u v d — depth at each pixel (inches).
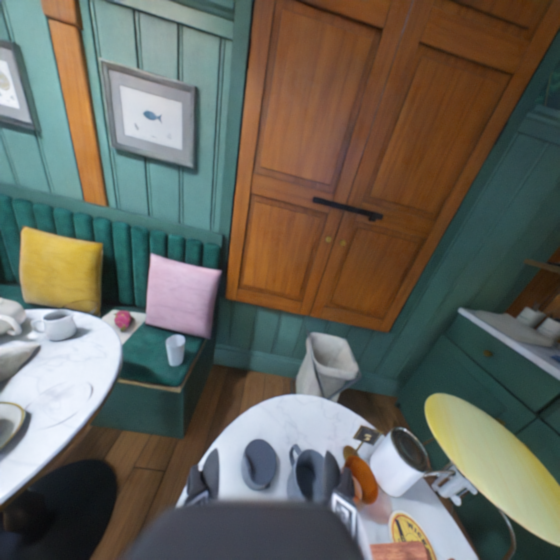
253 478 13.77
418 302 47.65
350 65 29.16
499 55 28.34
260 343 53.90
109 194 38.43
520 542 28.61
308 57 28.88
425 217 38.40
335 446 18.01
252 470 14.09
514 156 34.61
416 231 39.09
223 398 48.19
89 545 26.01
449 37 27.66
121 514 29.25
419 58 28.97
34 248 34.09
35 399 15.91
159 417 36.13
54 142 34.92
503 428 25.32
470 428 24.10
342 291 45.25
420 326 50.53
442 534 14.40
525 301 44.74
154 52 29.81
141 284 41.64
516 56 28.35
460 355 41.84
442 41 27.84
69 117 32.66
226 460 15.29
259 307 49.21
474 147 33.24
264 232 39.84
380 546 11.27
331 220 38.46
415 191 36.17
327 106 31.22
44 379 17.34
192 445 38.55
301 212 38.41
